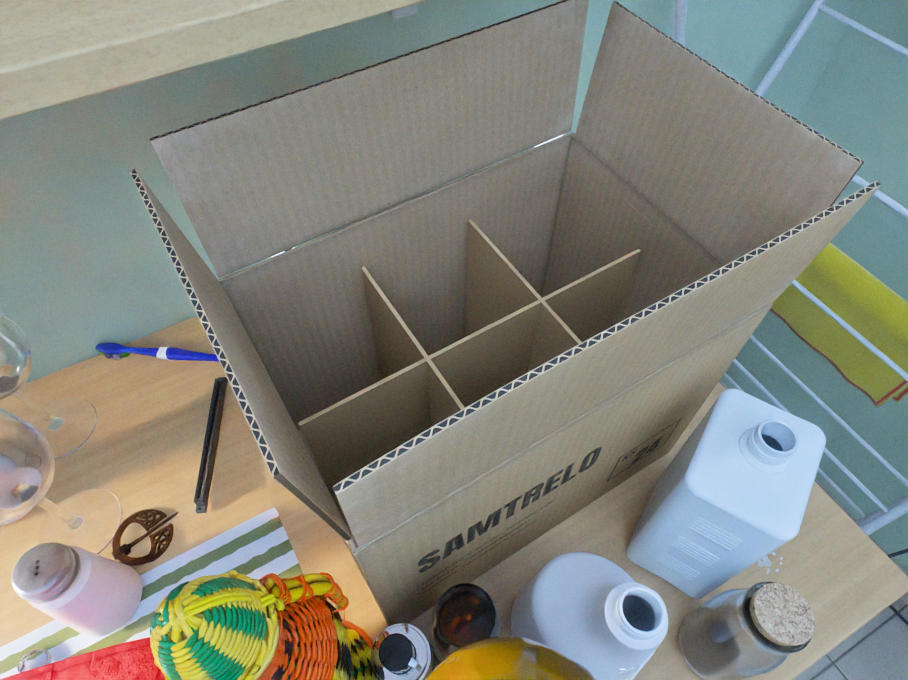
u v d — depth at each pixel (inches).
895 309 31.89
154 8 10.66
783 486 15.21
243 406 9.55
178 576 21.05
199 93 20.57
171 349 25.74
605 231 20.71
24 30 10.24
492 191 19.89
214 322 10.95
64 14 10.54
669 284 19.03
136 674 18.64
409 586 16.64
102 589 18.52
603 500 22.51
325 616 12.33
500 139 18.41
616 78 17.45
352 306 20.26
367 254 18.80
